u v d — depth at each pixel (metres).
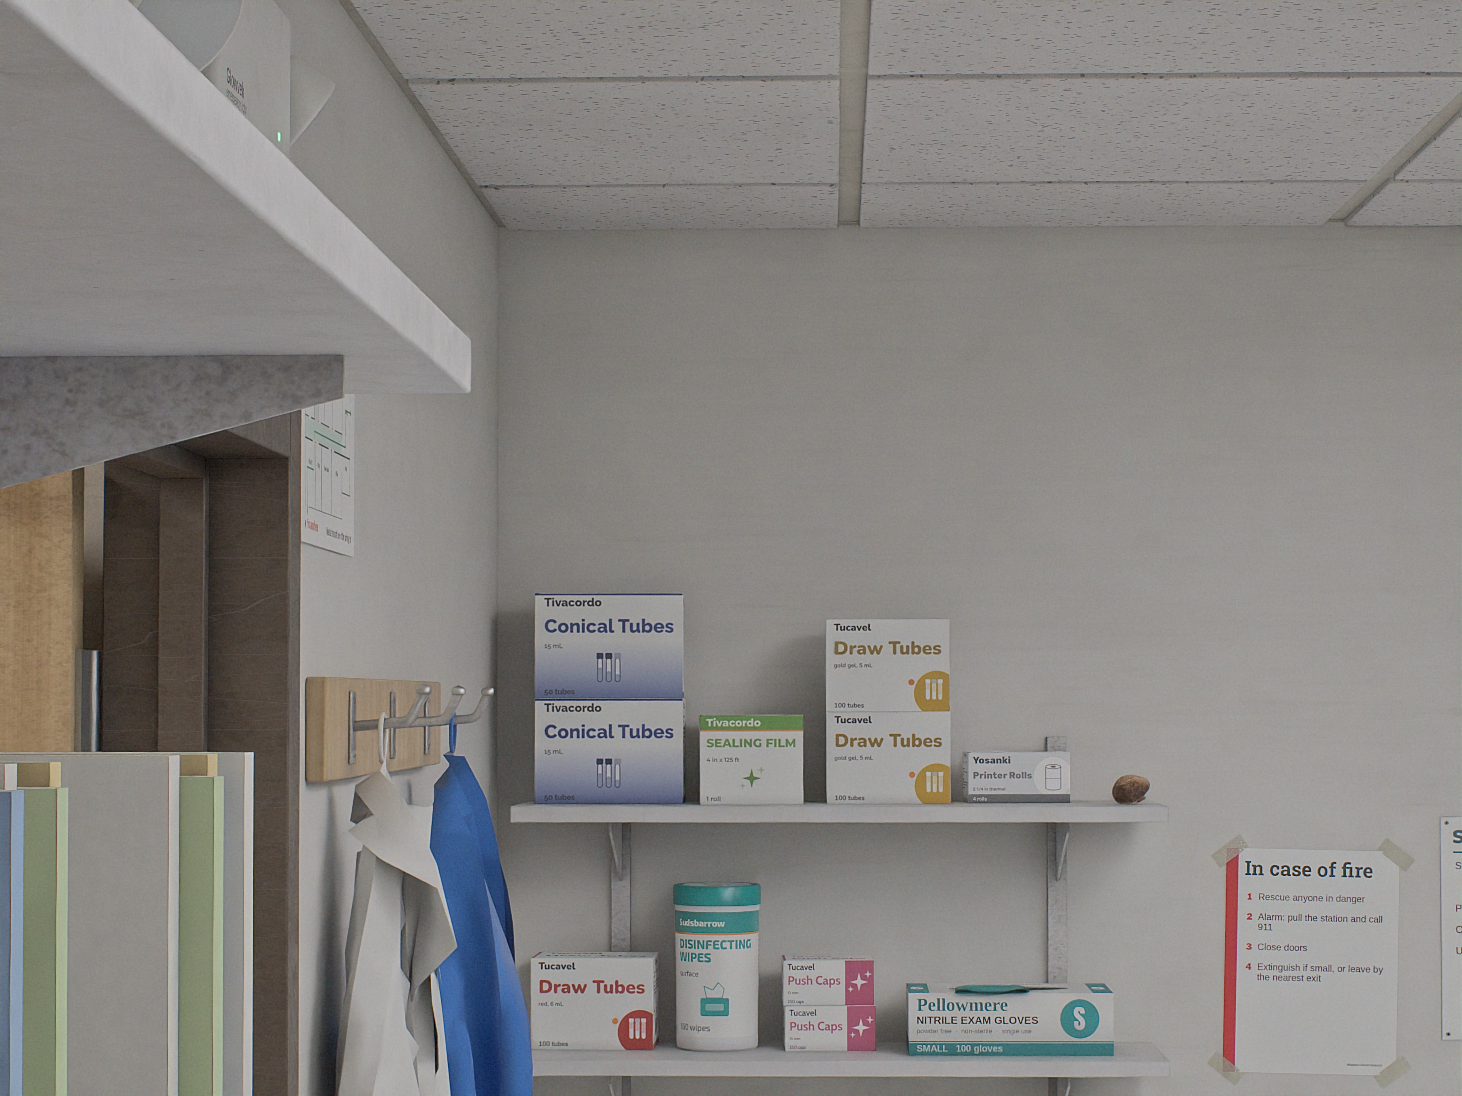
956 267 3.895
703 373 3.900
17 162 0.602
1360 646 3.854
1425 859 3.839
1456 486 3.859
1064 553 3.873
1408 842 3.841
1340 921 3.838
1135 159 3.390
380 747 2.573
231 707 2.334
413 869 2.523
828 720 3.737
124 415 0.940
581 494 3.898
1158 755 3.857
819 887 3.865
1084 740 3.861
